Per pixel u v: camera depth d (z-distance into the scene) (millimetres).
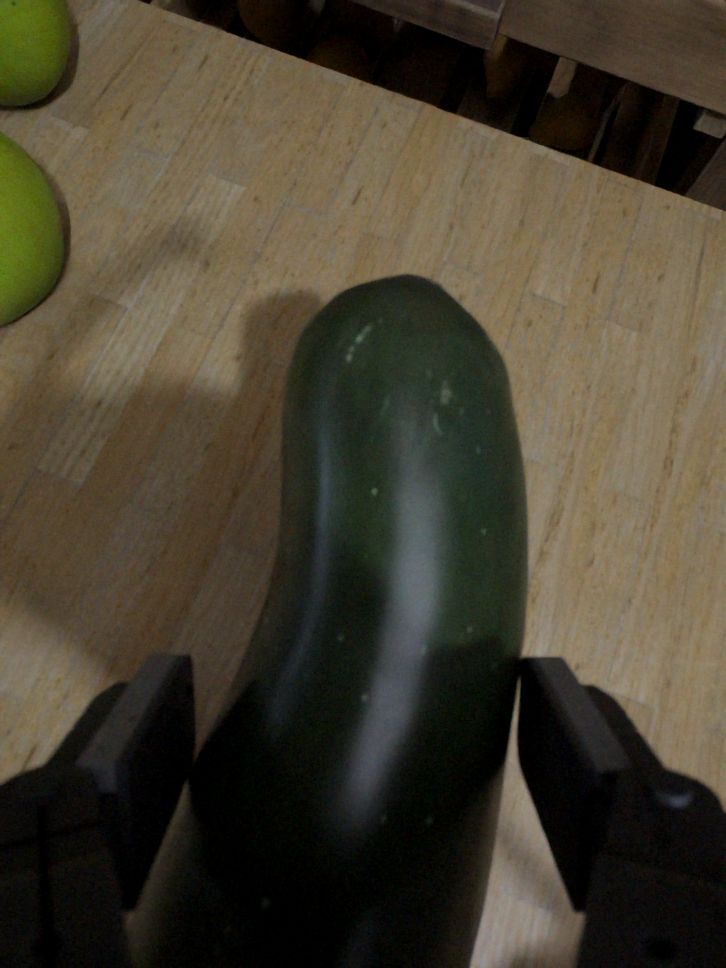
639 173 651
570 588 289
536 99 1122
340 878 103
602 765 94
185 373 306
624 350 329
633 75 465
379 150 354
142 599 273
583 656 281
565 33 457
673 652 285
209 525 285
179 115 351
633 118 741
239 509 288
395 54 1037
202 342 311
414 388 120
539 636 282
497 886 252
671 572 295
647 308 337
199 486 290
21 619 267
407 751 109
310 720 110
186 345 310
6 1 290
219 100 356
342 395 122
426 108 366
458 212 346
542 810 115
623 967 56
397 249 336
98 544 279
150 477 289
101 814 89
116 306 313
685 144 1100
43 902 62
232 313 317
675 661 283
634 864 68
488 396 126
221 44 368
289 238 333
